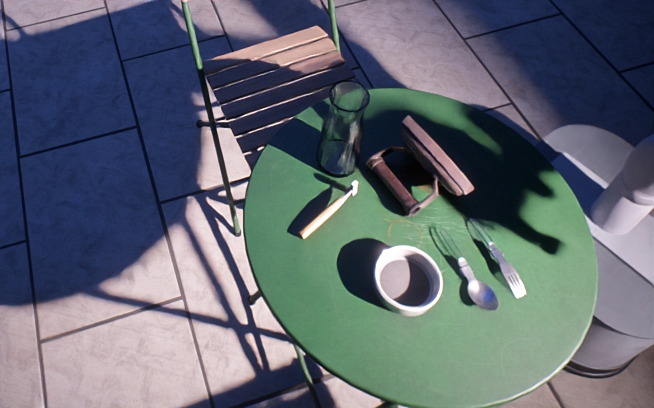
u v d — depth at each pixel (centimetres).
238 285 178.7
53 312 176.9
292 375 162.8
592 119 207.1
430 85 219.9
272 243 111.5
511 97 214.7
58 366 167.5
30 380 165.7
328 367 98.0
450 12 241.6
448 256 108.0
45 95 227.5
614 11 237.0
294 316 103.2
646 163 131.6
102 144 212.4
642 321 137.9
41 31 248.4
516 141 121.8
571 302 101.9
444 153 110.0
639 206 139.5
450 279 105.5
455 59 226.7
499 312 101.6
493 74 221.4
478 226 111.2
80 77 232.0
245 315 173.3
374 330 101.0
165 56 236.0
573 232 109.4
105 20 250.3
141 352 168.6
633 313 139.1
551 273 105.1
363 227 112.4
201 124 205.1
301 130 126.4
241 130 156.7
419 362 97.6
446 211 113.4
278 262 109.2
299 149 123.6
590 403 154.6
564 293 102.9
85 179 204.0
